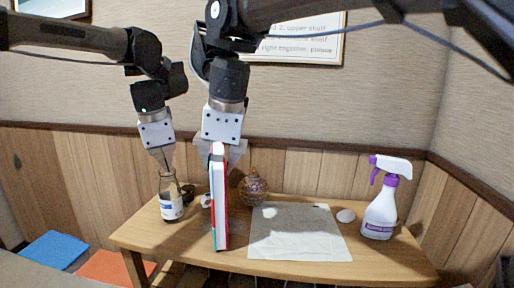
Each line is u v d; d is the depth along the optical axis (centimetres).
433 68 49.1
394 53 49.9
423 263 38.1
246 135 62.5
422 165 56.9
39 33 20.3
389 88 52.8
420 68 49.8
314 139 60.4
